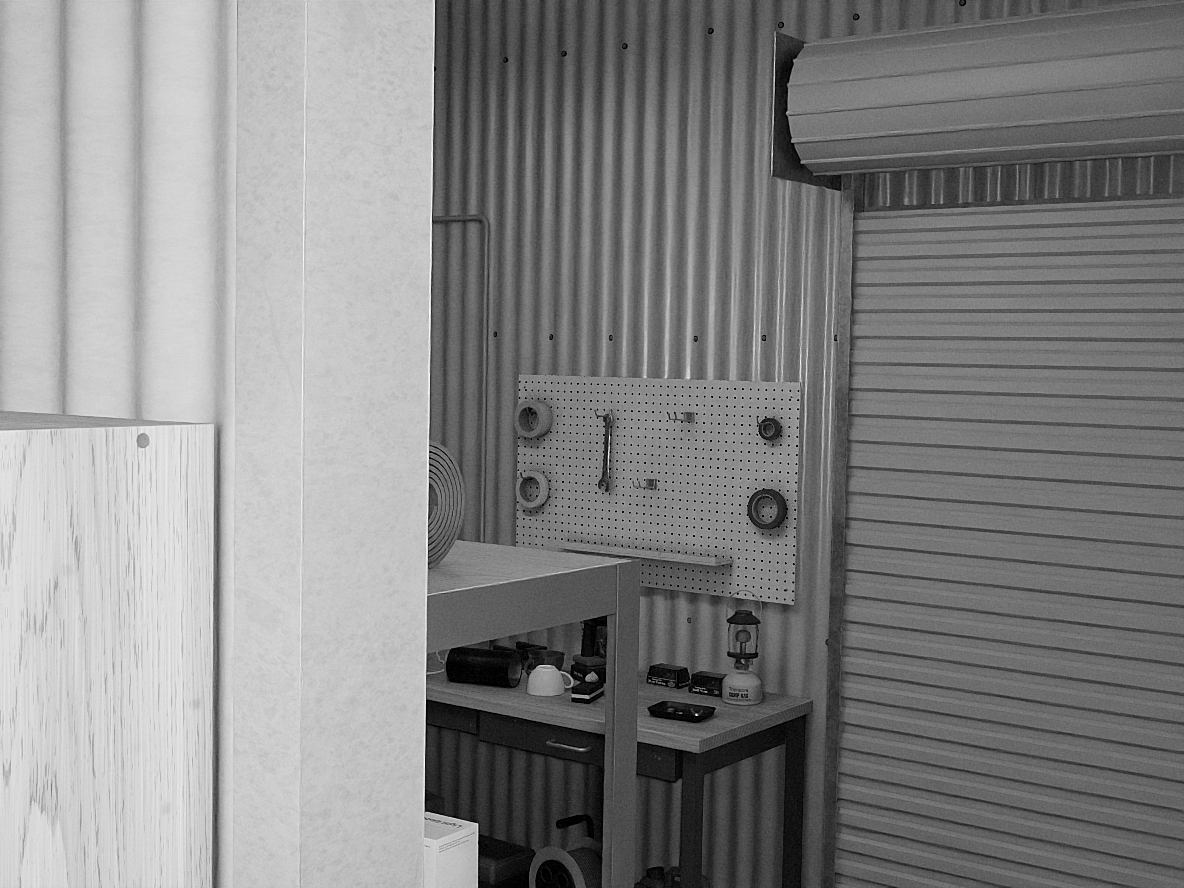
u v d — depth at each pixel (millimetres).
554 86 4759
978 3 3943
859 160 3806
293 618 854
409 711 926
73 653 815
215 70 904
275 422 857
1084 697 3785
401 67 893
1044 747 3850
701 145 4451
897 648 4078
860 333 4109
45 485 797
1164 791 3685
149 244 922
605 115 4633
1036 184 3863
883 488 4086
